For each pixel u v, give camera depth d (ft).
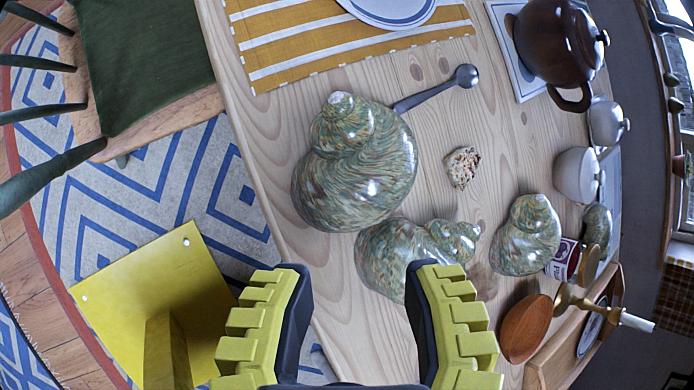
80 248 2.703
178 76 1.504
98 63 1.287
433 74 1.209
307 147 1.047
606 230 1.694
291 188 1.029
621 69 2.710
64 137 2.487
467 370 0.249
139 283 3.004
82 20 1.191
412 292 0.387
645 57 2.256
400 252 1.035
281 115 0.999
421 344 0.328
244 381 0.252
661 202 2.735
